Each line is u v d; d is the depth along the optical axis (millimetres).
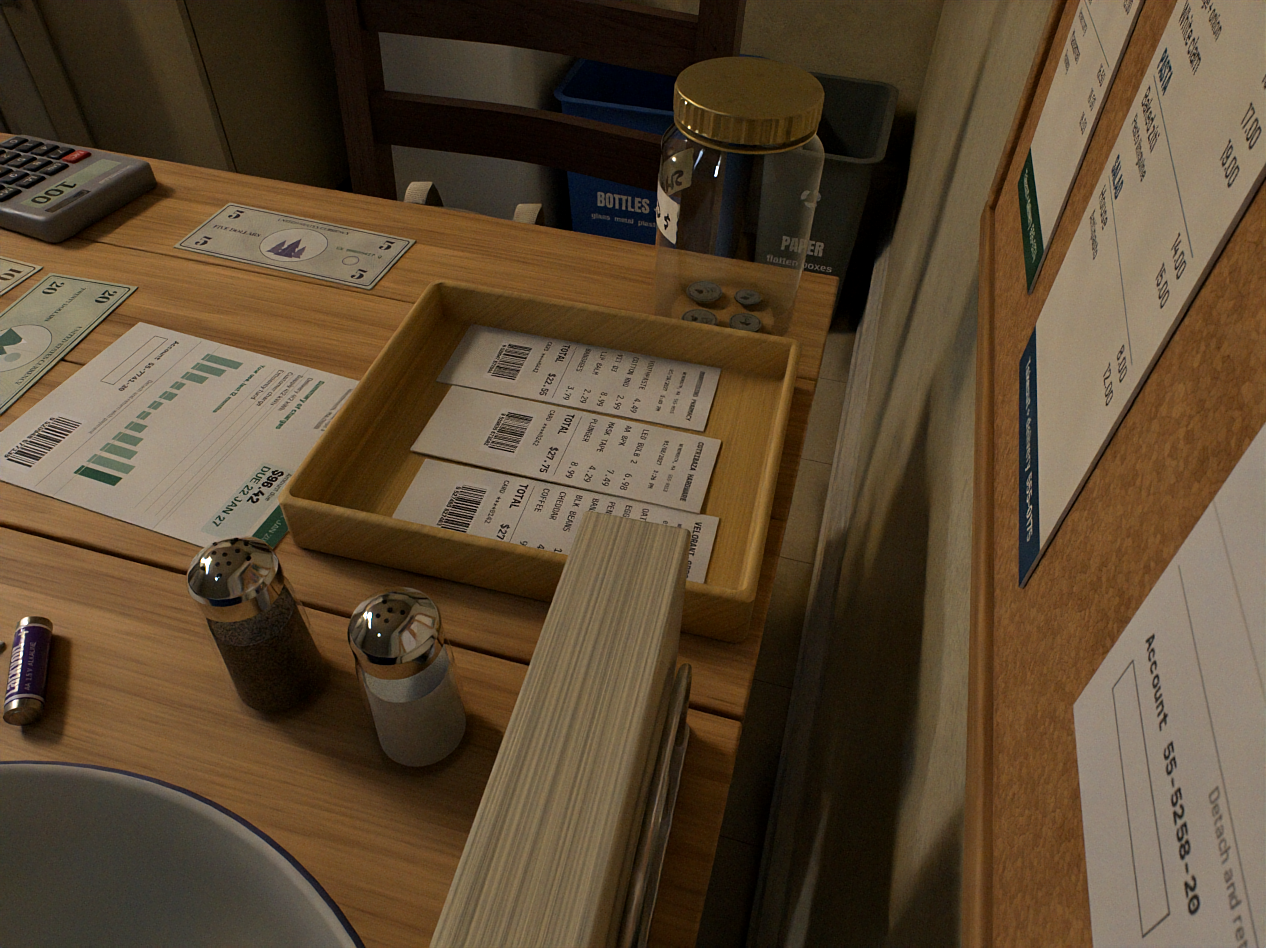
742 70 509
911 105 1829
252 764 375
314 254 641
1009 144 439
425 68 1656
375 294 612
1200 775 136
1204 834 132
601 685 259
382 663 319
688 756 382
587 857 225
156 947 283
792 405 540
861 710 649
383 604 326
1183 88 212
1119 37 282
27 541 455
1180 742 145
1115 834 161
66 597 431
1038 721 221
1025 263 349
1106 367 223
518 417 513
